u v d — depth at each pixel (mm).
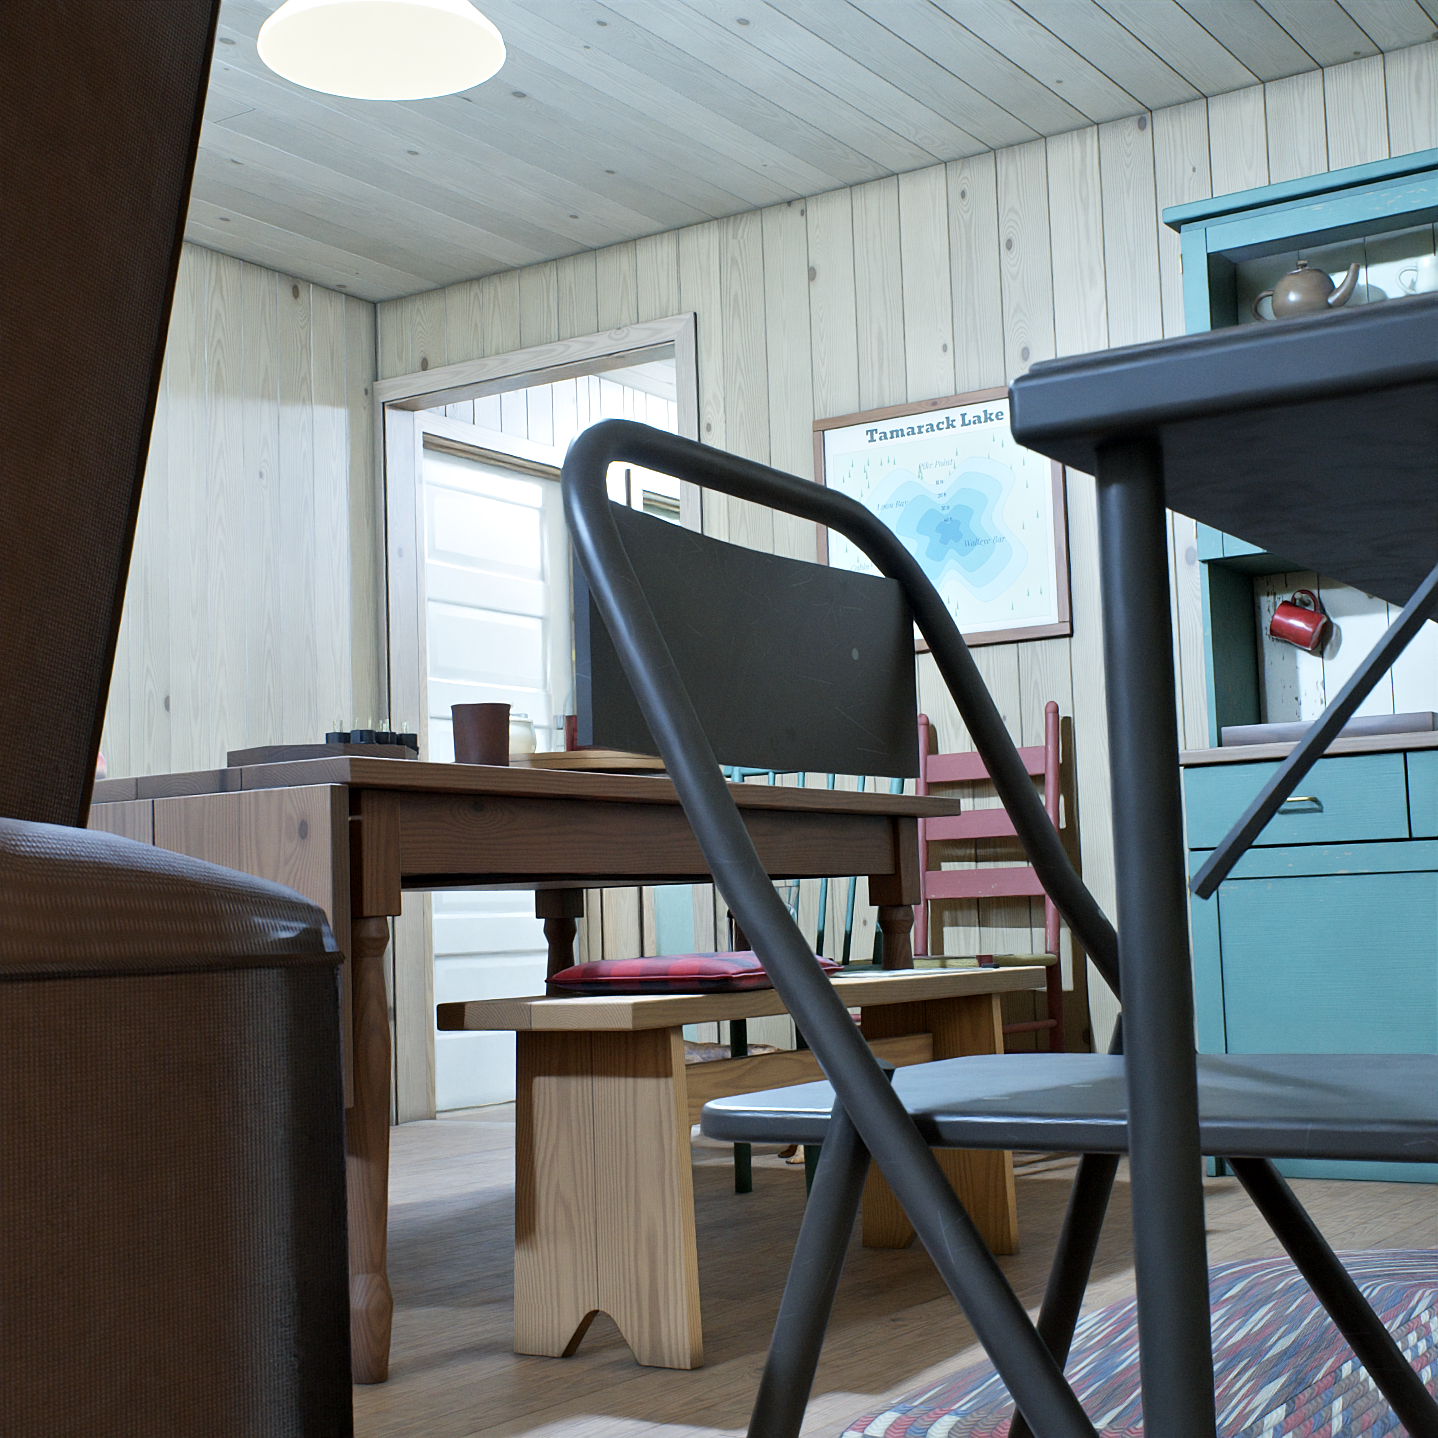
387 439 6287
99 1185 816
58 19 1052
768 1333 2817
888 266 5388
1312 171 4803
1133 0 4409
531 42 4515
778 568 1197
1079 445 676
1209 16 4502
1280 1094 918
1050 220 5151
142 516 5518
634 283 5822
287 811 2540
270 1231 888
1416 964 4104
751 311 5607
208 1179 862
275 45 3358
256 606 5833
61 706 1020
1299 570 4709
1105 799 4980
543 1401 2454
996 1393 2390
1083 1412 836
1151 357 653
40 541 1016
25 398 1015
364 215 5560
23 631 1003
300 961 914
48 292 1032
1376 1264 3166
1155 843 663
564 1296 2701
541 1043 2745
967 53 4649
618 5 4349
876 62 4681
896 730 1282
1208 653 4539
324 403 6124
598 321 5883
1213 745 4520
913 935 5232
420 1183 4651
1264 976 4264
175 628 5581
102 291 1061
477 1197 4371
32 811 1000
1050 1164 4612
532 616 7005
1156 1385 651
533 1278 2728
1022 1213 3868
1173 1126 654
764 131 5064
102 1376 810
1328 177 4425
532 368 5980
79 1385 801
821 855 3561
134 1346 824
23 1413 779
